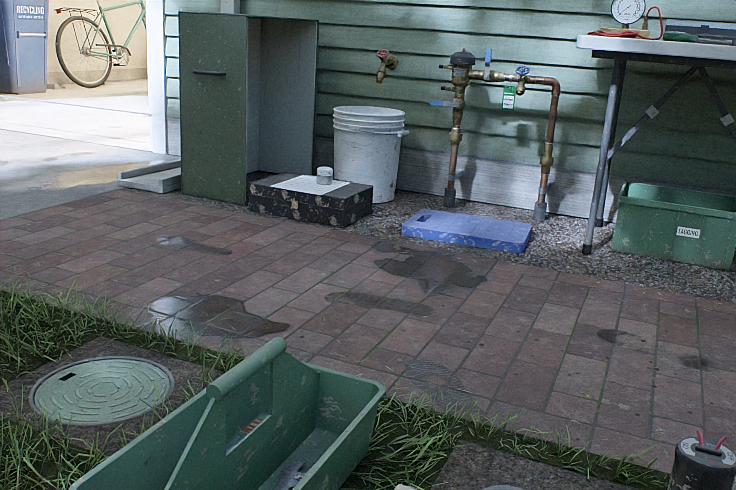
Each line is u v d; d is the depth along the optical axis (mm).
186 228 2375
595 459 1204
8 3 5463
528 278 2096
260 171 3328
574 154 2805
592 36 2154
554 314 1833
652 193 2585
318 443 1193
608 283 2095
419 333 1667
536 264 2246
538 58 2762
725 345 1703
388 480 1109
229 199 2743
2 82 5733
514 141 2894
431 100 2779
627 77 2656
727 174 2596
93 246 2136
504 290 1984
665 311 1901
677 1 2517
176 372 1414
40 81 5917
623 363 1576
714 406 1409
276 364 1050
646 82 2631
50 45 6551
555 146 2832
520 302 1902
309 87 3098
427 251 2292
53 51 6596
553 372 1513
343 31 3072
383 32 3002
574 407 1373
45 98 5603
